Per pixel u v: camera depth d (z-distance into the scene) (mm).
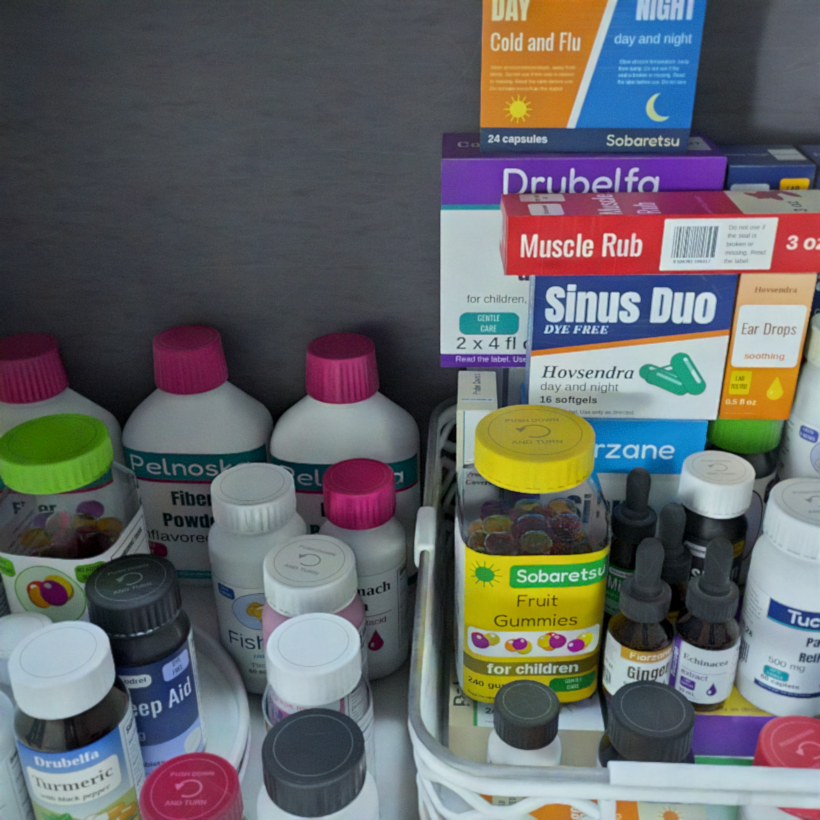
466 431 549
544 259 504
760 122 609
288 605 516
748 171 535
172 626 503
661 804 466
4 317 698
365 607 593
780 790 390
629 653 492
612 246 501
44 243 671
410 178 637
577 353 532
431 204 644
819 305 568
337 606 520
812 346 535
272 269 671
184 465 657
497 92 527
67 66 615
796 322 519
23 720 477
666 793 397
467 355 587
